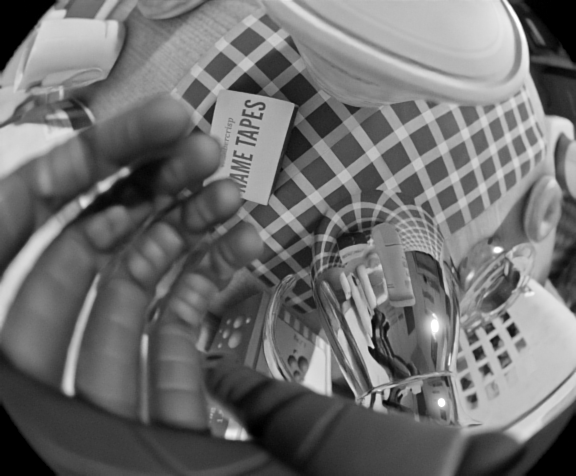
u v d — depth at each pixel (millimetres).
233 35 118
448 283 105
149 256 52
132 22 91
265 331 121
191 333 58
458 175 162
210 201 58
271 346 112
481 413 117
